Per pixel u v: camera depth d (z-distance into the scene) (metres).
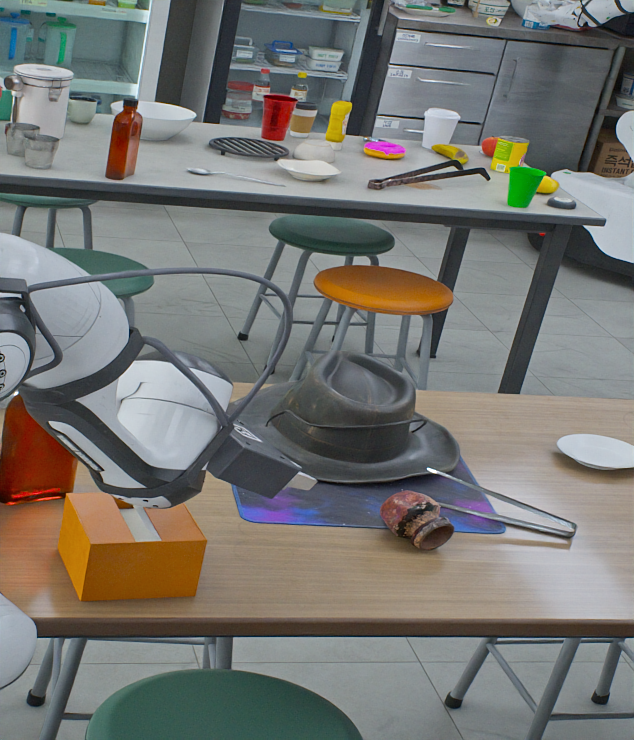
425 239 5.867
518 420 2.398
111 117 4.071
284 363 4.390
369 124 6.088
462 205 3.674
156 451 1.468
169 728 1.935
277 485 1.688
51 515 1.889
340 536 1.939
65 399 1.332
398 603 1.797
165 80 6.355
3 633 1.277
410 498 1.941
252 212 5.902
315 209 3.626
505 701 2.867
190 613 1.713
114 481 1.470
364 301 3.717
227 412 2.237
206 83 5.881
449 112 4.238
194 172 3.607
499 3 6.172
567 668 2.505
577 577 1.922
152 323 4.560
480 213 3.661
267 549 1.880
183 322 4.605
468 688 2.804
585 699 2.912
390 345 4.659
